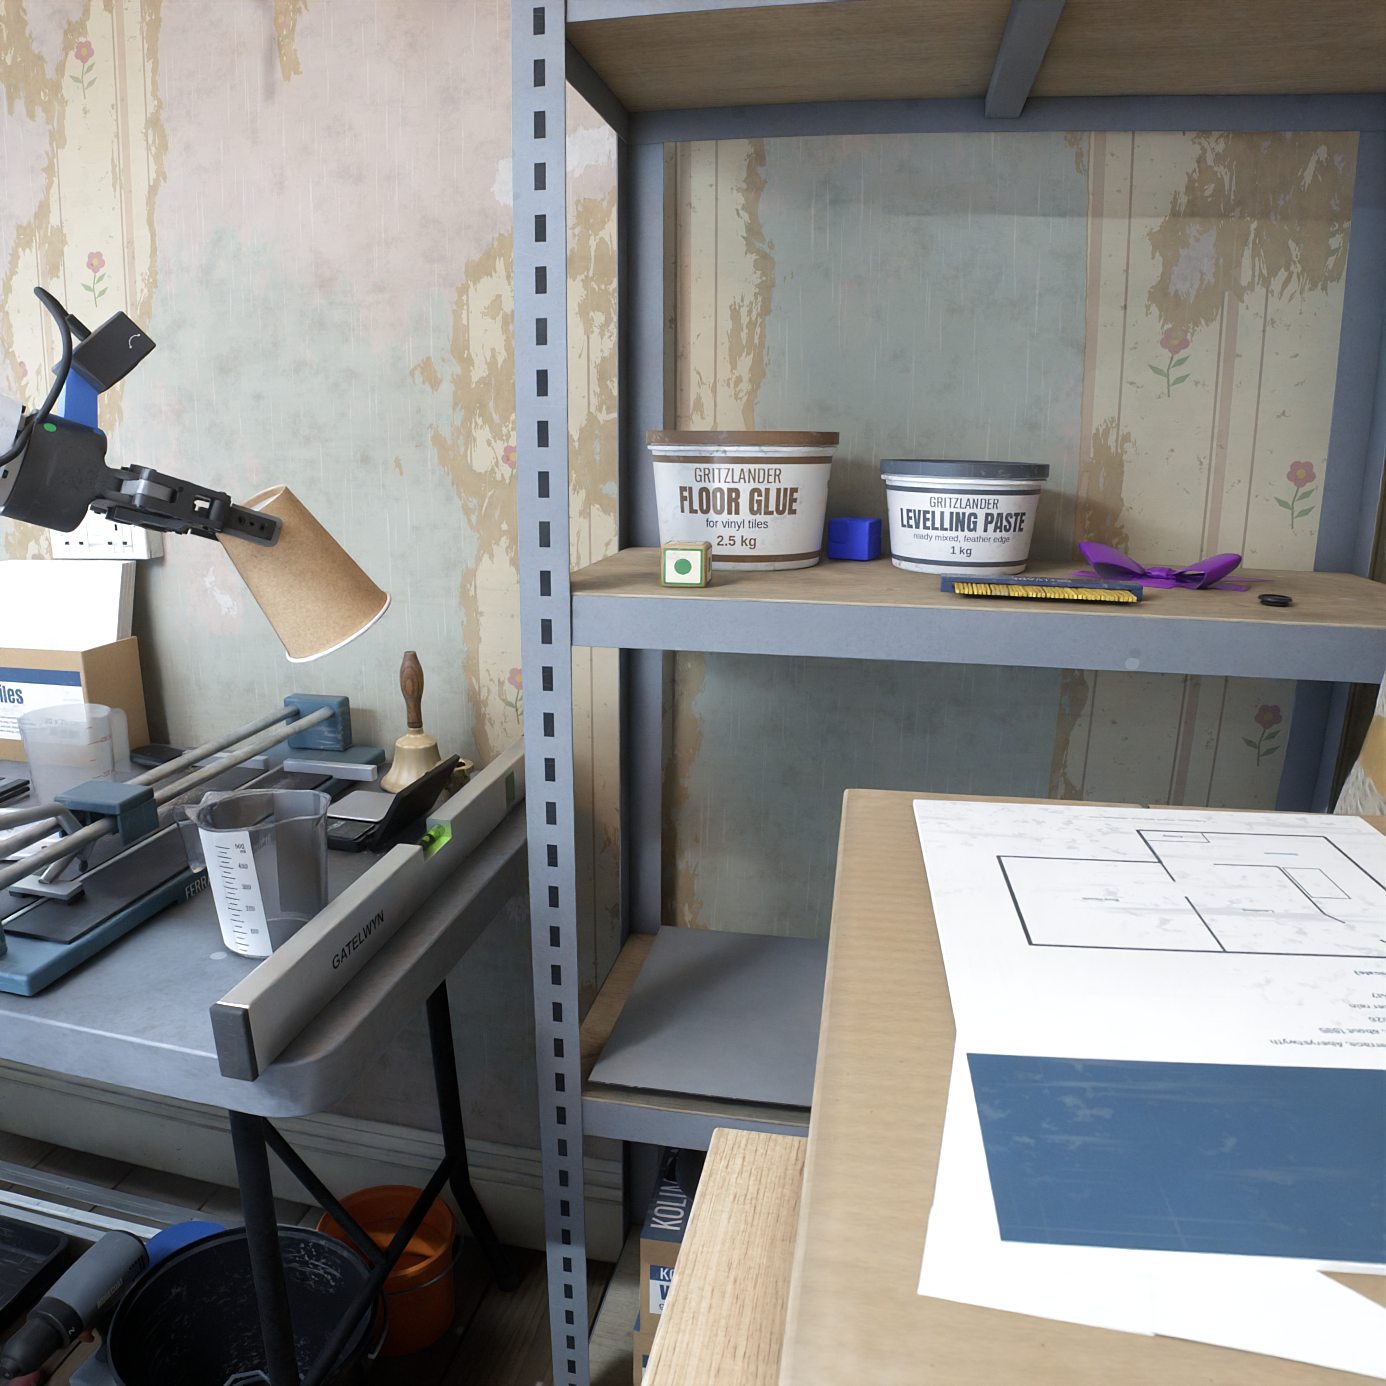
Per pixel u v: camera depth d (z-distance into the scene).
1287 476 0.972
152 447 1.242
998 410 1.021
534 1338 1.252
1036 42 0.724
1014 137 0.950
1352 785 0.599
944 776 1.128
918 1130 0.264
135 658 1.260
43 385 1.256
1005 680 1.087
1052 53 0.794
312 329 1.158
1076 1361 0.189
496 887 0.933
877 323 1.025
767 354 1.057
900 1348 0.194
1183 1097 0.266
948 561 0.886
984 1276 0.211
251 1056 0.607
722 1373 0.448
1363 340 0.896
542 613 0.793
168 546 1.271
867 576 0.878
